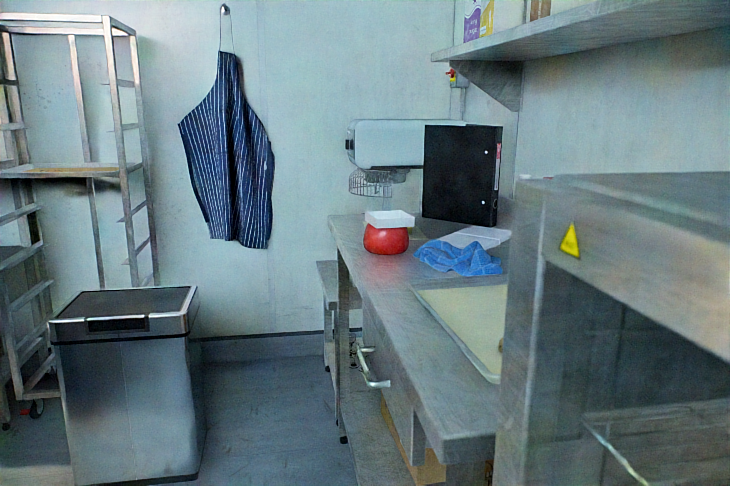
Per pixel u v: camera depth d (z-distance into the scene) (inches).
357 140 80.78
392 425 70.38
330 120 100.14
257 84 96.38
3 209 94.37
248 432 84.83
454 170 69.21
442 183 70.68
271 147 99.53
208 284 103.93
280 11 94.03
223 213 95.09
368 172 83.64
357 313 110.76
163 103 94.51
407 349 33.80
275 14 94.01
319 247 105.88
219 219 98.63
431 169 71.30
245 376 102.30
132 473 71.77
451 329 36.67
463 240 59.11
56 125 92.48
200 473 75.35
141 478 72.18
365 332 46.62
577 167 60.98
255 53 95.04
